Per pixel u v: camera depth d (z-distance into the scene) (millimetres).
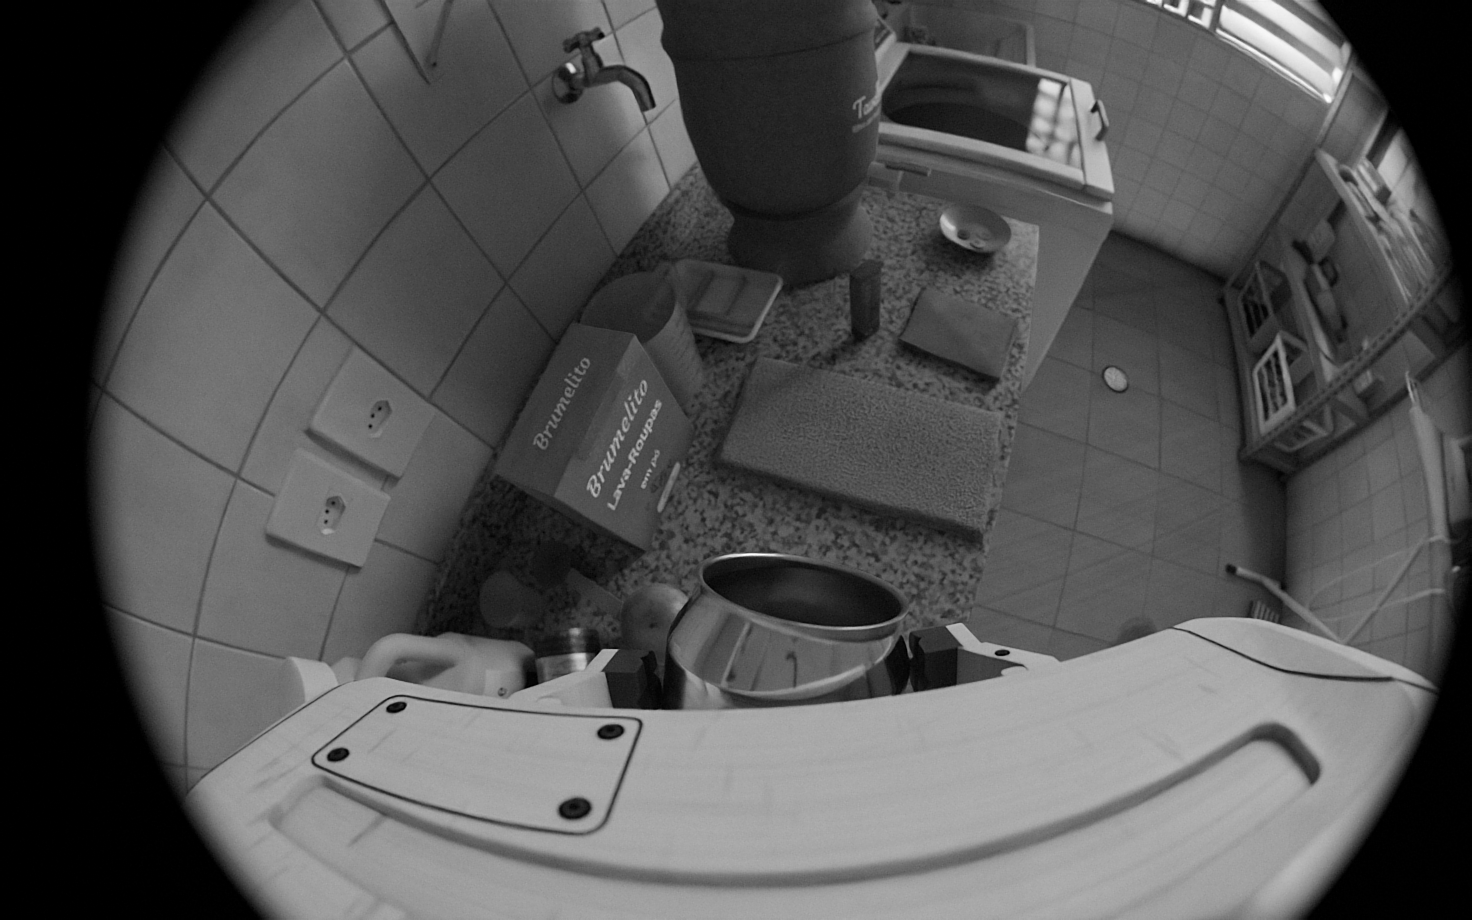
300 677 191
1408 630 389
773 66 345
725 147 438
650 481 477
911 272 619
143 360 103
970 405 529
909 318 587
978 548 464
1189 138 1148
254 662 218
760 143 421
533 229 452
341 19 142
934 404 527
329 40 145
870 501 488
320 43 140
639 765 57
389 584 385
